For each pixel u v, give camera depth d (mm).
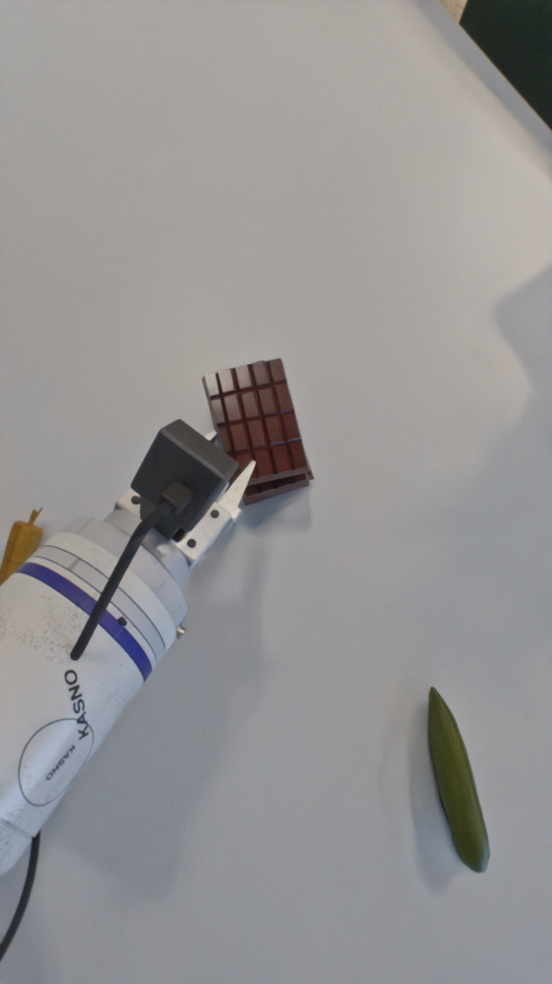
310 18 584
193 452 235
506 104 562
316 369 499
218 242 524
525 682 448
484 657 452
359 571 466
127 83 565
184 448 235
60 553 248
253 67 570
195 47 575
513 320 511
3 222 530
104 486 478
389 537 471
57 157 546
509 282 519
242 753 438
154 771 435
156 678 449
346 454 484
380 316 509
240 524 473
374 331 506
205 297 512
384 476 481
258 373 419
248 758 437
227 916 412
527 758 436
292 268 518
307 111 558
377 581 464
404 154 547
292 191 536
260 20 583
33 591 230
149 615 251
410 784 433
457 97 563
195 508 246
